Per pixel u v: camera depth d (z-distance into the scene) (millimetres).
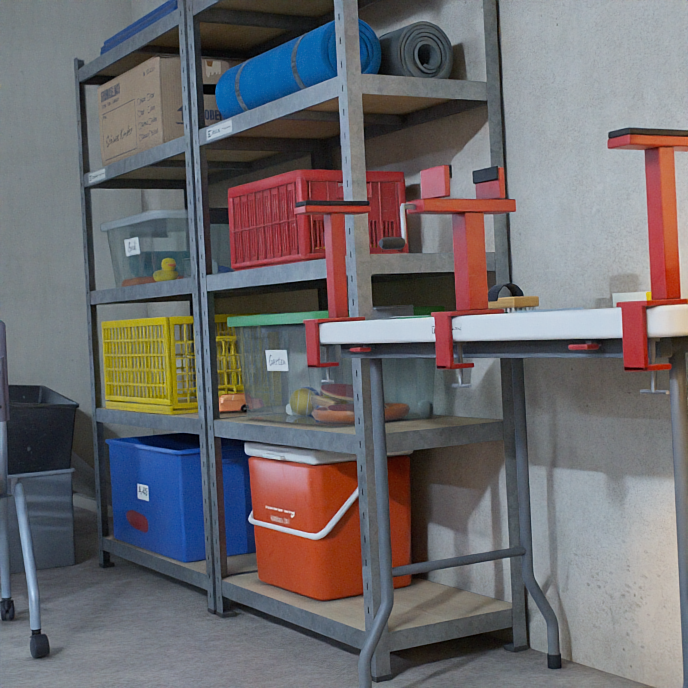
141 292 3710
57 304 4618
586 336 1806
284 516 3111
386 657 2669
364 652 2459
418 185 3170
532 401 2820
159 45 3772
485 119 2919
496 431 2825
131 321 3842
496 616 2817
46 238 4601
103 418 4048
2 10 4534
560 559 2763
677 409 1821
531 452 2832
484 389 2972
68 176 4646
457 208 2087
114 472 4039
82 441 4657
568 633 2751
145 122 3706
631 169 2515
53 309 4610
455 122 3021
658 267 1729
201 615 3361
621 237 2549
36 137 4589
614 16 2536
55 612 3486
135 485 3883
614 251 2569
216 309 4250
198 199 3321
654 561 2513
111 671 2848
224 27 3587
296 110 2840
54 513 4162
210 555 3366
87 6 4693
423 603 2930
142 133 3730
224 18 3381
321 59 2760
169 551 3673
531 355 1992
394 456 3097
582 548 2698
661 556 2495
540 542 2820
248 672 2783
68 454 4187
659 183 1720
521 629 2849
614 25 2537
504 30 2842
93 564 4186
